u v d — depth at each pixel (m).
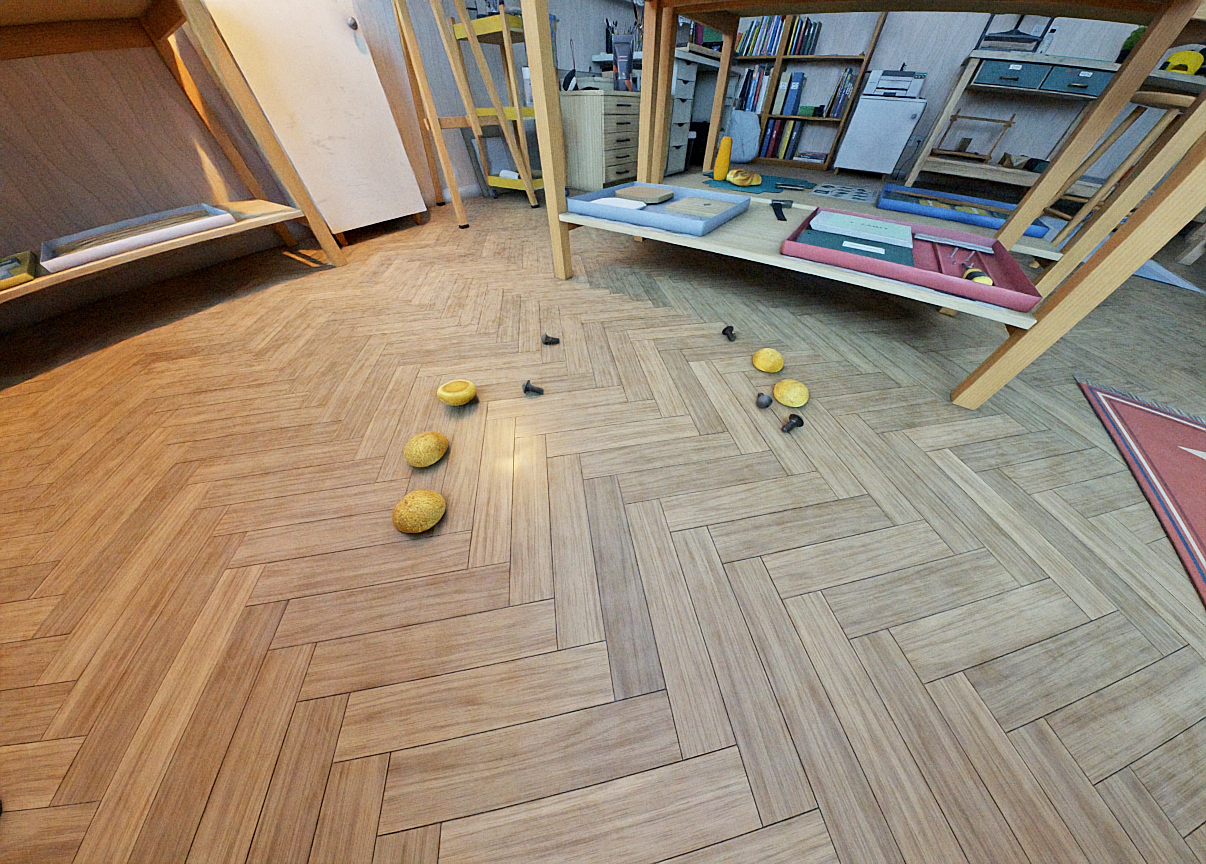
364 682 0.333
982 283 0.526
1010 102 2.310
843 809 0.271
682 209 0.900
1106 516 0.468
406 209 1.461
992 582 0.403
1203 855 0.232
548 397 0.652
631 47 1.756
